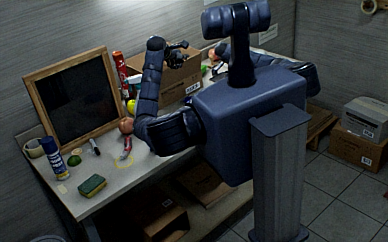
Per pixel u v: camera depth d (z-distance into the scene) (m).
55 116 1.551
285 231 1.033
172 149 0.903
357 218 2.202
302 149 0.883
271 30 2.605
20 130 1.666
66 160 1.566
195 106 0.927
